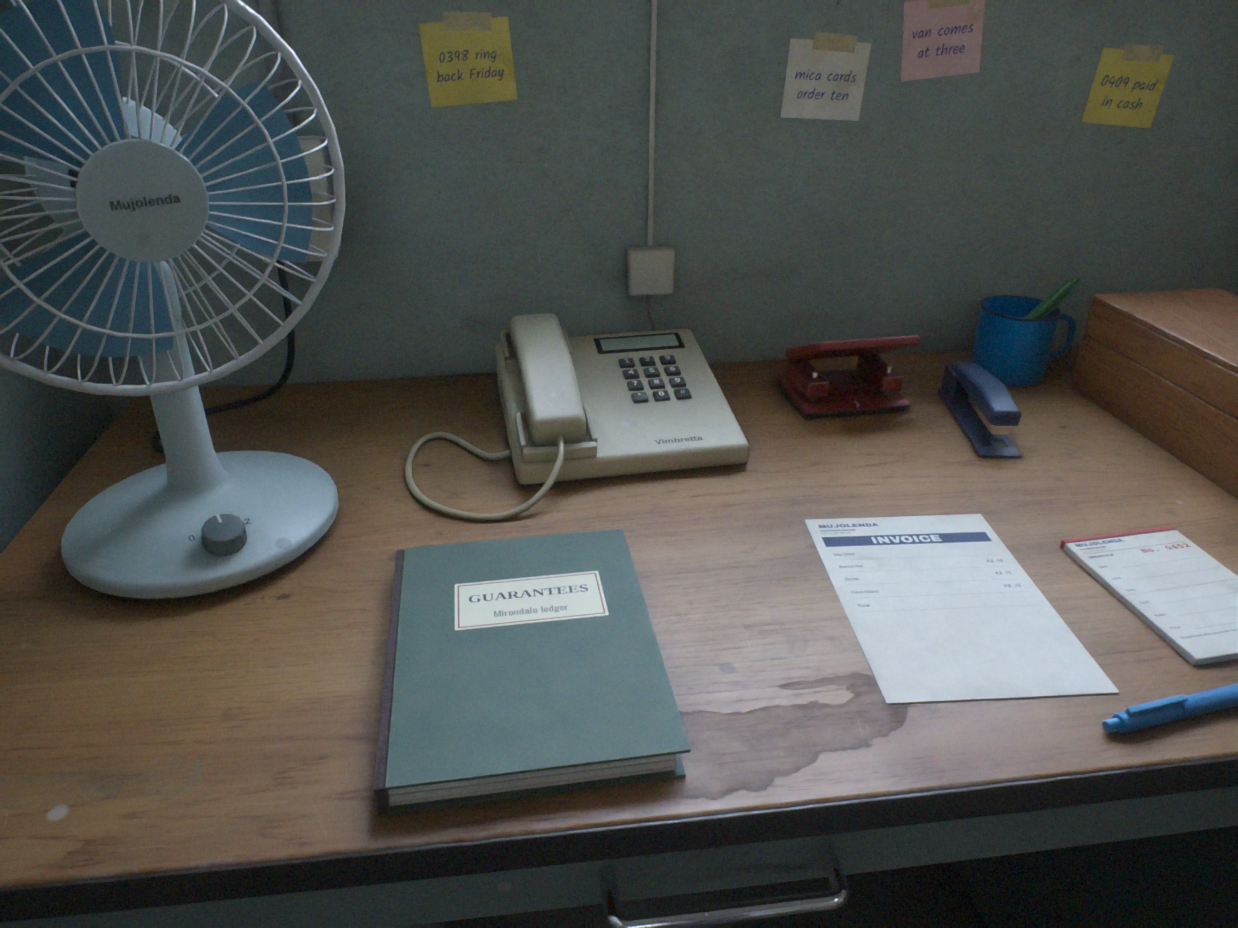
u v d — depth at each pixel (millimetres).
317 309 954
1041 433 867
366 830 461
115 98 516
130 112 578
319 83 851
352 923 507
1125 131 975
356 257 933
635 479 787
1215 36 938
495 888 508
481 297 971
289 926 501
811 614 620
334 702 544
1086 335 933
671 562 675
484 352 1001
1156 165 998
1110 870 886
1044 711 537
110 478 788
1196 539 702
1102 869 899
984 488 773
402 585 614
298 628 606
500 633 569
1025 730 523
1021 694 548
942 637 597
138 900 445
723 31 876
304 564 672
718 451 791
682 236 967
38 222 848
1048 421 891
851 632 602
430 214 922
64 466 871
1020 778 492
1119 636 598
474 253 947
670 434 802
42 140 523
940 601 632
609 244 961
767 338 1037
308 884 455
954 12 894
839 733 522
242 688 554
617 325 1006
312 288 639
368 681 560
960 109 941
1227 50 946
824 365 1020
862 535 706
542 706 512
